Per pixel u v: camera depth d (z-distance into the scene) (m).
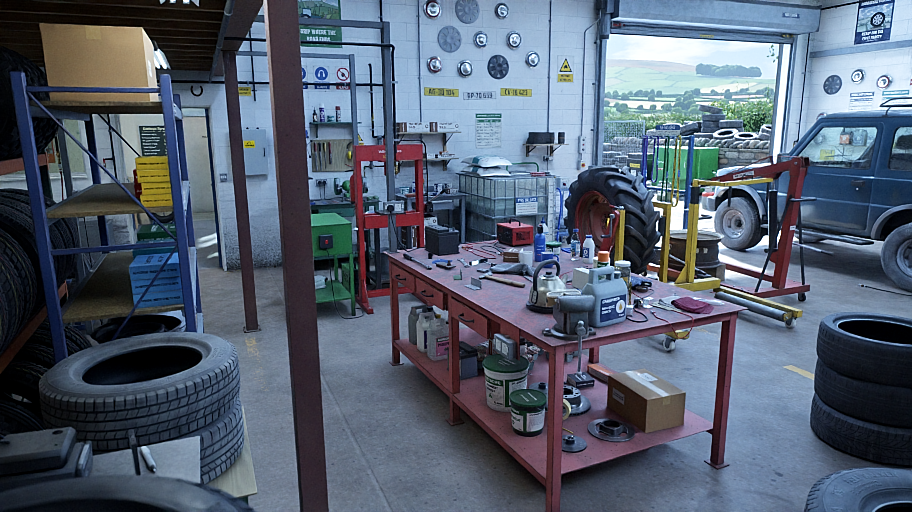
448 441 3.511
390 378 4.399
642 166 8.142
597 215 6.781
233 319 5.795
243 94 7.465
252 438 3.568
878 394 3.180
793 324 5.344
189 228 3.820
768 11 9.872
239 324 5.645
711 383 4.259
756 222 8.336
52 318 2.342
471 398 3.609
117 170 7.093
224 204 7.621
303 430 2.299
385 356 4.822
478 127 8.762
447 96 8.492
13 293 2.263
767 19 9.896
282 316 5.872
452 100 8.535
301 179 2.121
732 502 2.920
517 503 2.929
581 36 9.141
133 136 11.319
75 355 2.170
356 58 7.914
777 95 11.113
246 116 7.528
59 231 3.206
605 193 6.315
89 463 1.554
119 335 2.699
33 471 1.430
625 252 6.146
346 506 2.919
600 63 9.298
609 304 2.777
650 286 3.446
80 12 3.618
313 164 7.936
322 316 5.859
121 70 2.352
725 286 6.153
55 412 1.879
